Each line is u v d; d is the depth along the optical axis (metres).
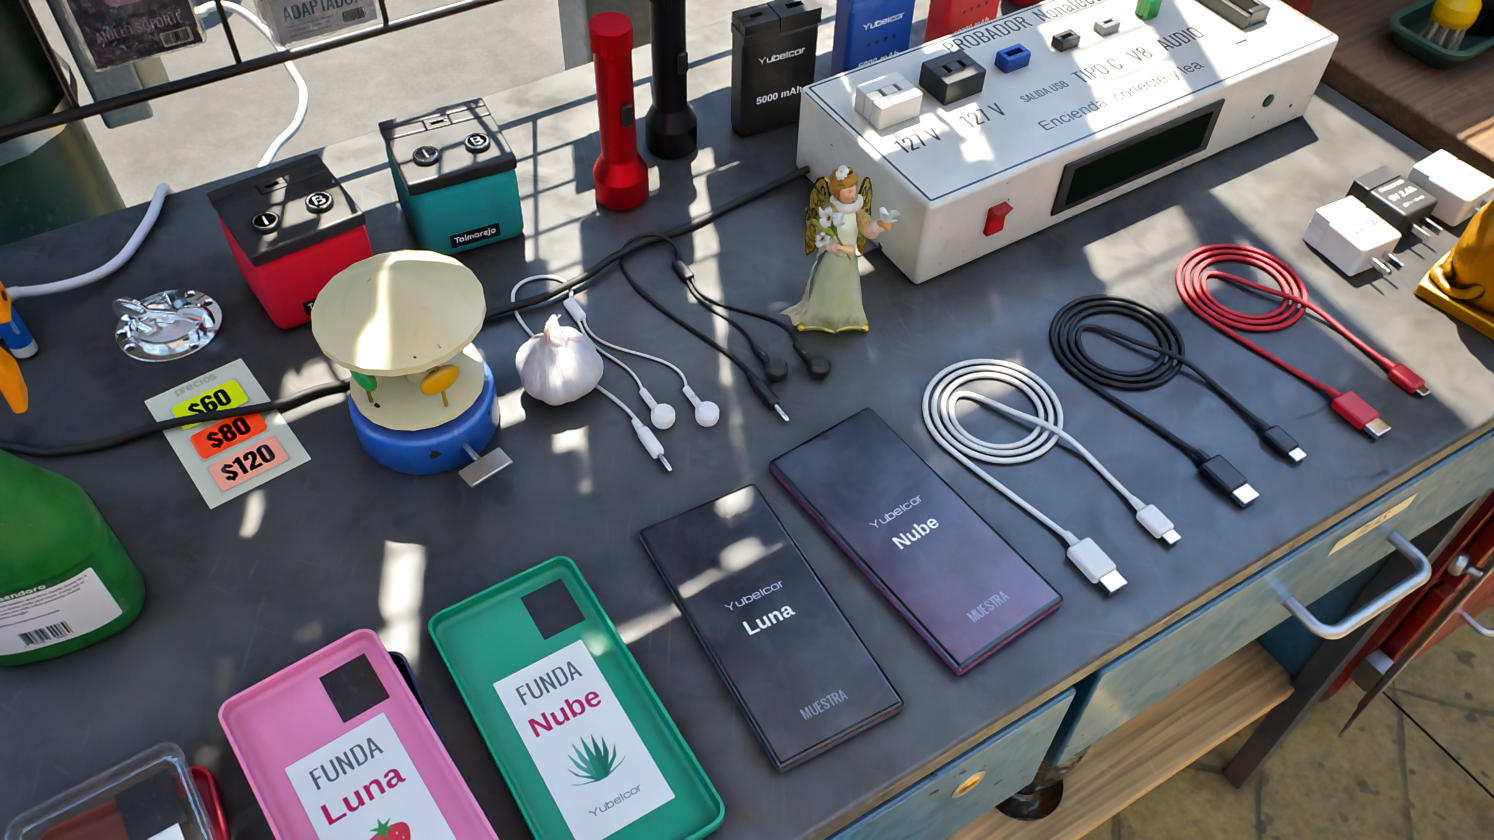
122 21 0.721
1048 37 0.891
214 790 0.571
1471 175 0.869
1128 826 1.385
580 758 0.594
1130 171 0.862
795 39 0.873
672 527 0.676
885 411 0.747
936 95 0.836
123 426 0.723
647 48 0.991
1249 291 0.824
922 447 0.729
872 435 0.723
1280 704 1.289
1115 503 0.706
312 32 0.762
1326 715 1.482
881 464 0.709
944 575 0.661
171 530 0.677
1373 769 1.439
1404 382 0.767
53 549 0.571
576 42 1.585
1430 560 1.058
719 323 0.792
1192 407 0.756
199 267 0.812
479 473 0.685
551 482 0.705
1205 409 0.755
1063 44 0.874
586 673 0.624
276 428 0.725
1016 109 0.833
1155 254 0.846
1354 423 0.746
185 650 0.629
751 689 0.614
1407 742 1.463
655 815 0.577
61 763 0.589
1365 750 1.454
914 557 0.668
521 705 0.612
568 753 0.596
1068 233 0.858
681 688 0.622
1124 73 0.864
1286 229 0.867
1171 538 0.685
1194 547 0.688
